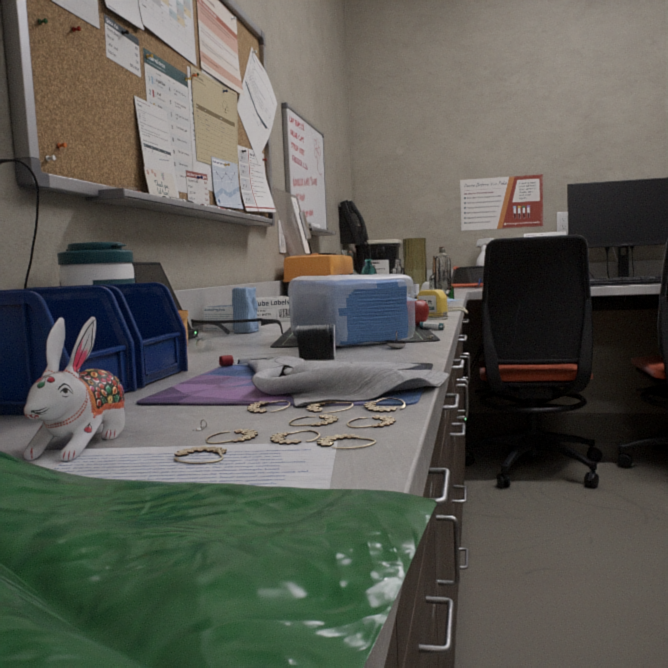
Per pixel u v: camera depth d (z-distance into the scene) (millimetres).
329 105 3169
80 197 1149
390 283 1129
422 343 1129
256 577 263
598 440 3565
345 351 1068
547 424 3617
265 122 2096
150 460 488
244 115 1940
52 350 524
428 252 3655
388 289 1128
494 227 3566
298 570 274
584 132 3424
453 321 1520
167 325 920
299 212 2400
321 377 679
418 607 692
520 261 2801
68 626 153
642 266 3415
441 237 3632
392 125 3624
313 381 681
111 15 1237
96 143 1178
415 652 651
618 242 3229
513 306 2852
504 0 3438
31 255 932
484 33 3475
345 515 338
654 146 3363
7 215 968
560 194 3481
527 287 2821
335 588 264
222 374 869
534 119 3468
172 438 551
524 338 2853
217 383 801
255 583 257
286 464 463
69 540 302
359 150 3675
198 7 1627
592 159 3430
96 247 995
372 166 3670
